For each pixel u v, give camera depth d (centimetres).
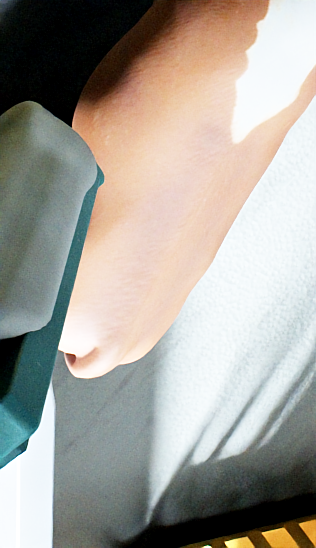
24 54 31.9
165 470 38.0
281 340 37.8
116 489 37.6
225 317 36.8
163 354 36.5
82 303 26.8
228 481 39.0
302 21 25.2
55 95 32.5
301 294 37.5
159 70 26.3
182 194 26.4
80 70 32.5
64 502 37.1
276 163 35.6
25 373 9.7
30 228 11.6
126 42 27.3
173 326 36.3
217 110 26.0
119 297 26.7
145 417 37.0
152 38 26.6
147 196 26.4
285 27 25.4
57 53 32.2
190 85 26.0
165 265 26.7
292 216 36.4
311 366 38.6
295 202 36.3
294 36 25.4
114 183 26.5
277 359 38.0
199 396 37.5
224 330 36.9
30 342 10.1
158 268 26.7
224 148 26.2
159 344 36.3
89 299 26.8
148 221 26.5
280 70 25.7
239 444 38.6
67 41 32.2
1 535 32.4
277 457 39.4
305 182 36.1
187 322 36.4
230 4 25.8
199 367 37.1
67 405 35.9
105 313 26.8
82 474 37.0
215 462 38.6
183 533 39.1
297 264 37.0
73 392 35.9
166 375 36.8
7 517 31.7
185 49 26.1
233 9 25.7
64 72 32.4
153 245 26.6
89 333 27.0
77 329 27.0
